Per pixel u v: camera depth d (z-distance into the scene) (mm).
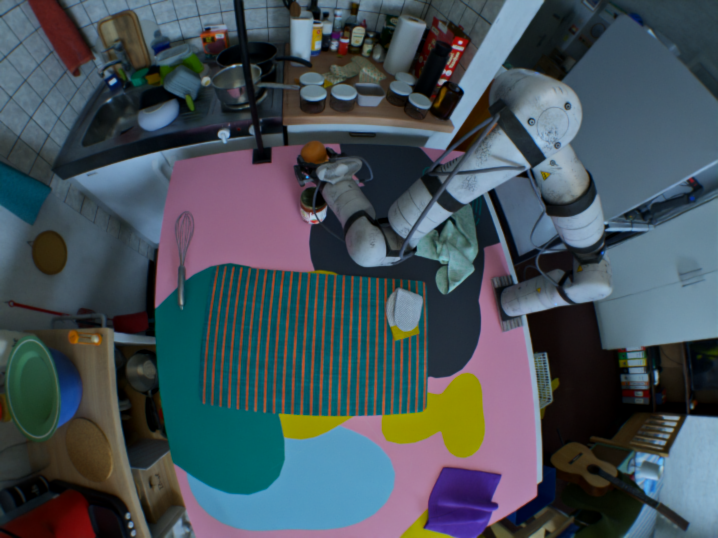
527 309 567
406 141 889
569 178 256
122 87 633
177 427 447
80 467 308
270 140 768
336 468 486
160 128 603
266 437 484
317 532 420
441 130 817
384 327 606
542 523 845
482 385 602
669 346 1220
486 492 501
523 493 511
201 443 448
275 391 520
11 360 253
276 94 705
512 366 632
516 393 609
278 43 825
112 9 398
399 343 600
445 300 655
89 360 415
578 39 1486
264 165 686
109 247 884
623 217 875
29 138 361
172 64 585
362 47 895
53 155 484
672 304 1013
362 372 566
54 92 407
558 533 718
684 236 891
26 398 252
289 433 497
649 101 466
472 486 504
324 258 633
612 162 737
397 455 516
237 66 623
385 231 402
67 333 414
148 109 556
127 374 646
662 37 642
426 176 296
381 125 776
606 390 1602
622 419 1468
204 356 512
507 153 219
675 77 325
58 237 550
